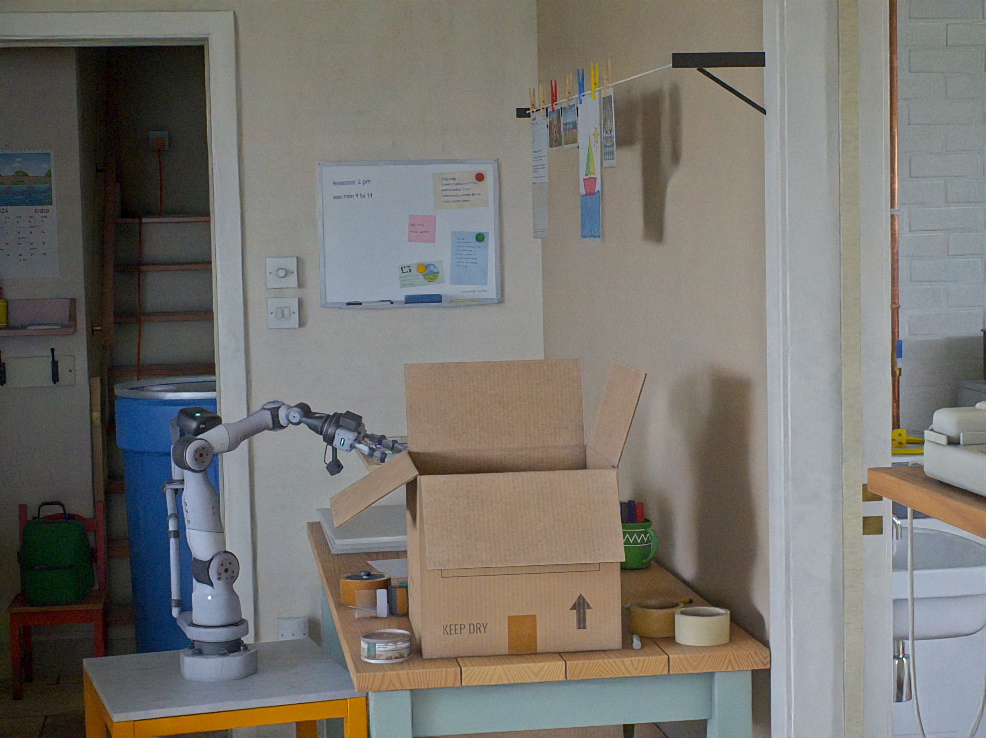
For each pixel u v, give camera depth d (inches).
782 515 124.63
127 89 351.87
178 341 298.39
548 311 211.31
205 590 148.16
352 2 209.36
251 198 209.39
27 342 253.34
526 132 213.16
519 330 214.72
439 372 139.59
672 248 153.77
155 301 306.17
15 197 251.47
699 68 123.45
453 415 139.32
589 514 125.75
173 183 354.32
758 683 133.36
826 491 124.57
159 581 232.21
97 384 256.79
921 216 220.47
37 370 253.10
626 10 167.40
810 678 125.37
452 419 139.27
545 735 145.66
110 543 269.84
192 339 298.68
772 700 127.55
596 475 126.97
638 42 163.22
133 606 237.98
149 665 153.11
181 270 306.41
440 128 211.76
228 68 207.30
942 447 71.59
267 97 208.82
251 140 208.92
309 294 211.07
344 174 210.24
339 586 152.29
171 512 156.54
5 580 255.24
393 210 211.30
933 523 198.44
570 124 163.41
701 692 128.24
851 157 122.65
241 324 209.55
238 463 210.66
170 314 299.50
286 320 209.94
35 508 255.10
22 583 246.23
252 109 208.69
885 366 124.76
